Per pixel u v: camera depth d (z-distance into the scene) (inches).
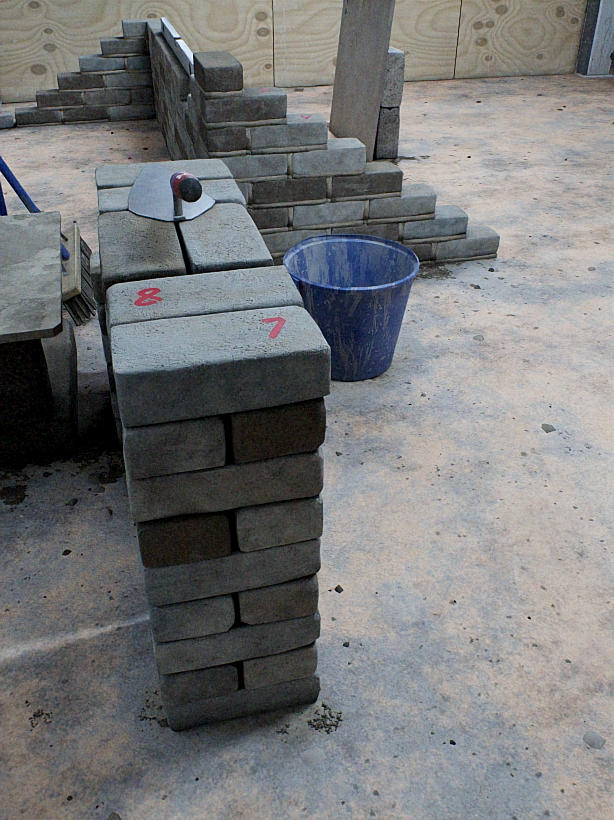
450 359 74.33
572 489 58.31
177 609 35.78
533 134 143.05
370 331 67.25
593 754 40.35
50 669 44.68
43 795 38.40
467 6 175.49
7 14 153.68
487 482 58.97
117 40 141.93
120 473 59.72
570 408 67.41
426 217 89.37
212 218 41.63
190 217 41.47
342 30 133.60
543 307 83.66
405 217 88.65
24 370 55.64
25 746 40.62
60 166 125.50
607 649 45.99
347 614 48.21
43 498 57.23
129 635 46.77
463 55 181.50
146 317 32.21
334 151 82.25
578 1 181.12
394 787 38.87
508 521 55.34
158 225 40.77
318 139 81.10
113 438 63.50
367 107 123.93
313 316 67.29
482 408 67.36
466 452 62.10
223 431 30.88
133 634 46.84
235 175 80.99
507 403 68.02
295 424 31.54
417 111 157.32
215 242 38.82
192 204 43.19
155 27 135.11
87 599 49.12
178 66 104.98
